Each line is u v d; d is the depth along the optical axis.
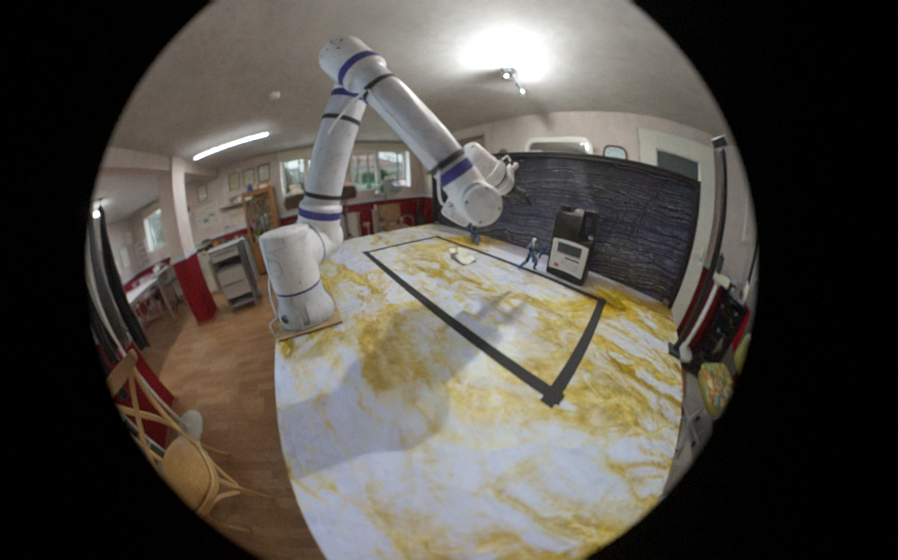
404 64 0.928
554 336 0.426
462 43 0.656
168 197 0.743
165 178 0.627
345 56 0.248
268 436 0.600
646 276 0.474
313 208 0.527
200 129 0.651
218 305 1.816
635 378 0.212
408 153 3.916
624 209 0.525
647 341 0.283
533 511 0.076
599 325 0.418
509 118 1.998
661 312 0.351
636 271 0.522
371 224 4.037
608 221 0.614
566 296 0.589
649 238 0.438
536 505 0.084
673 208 0.291
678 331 0.632
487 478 0.156
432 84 1.276
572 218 0.617
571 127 1.369
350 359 0.408
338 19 0.346
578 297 0.571
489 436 0.228
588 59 0.402
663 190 0.316
